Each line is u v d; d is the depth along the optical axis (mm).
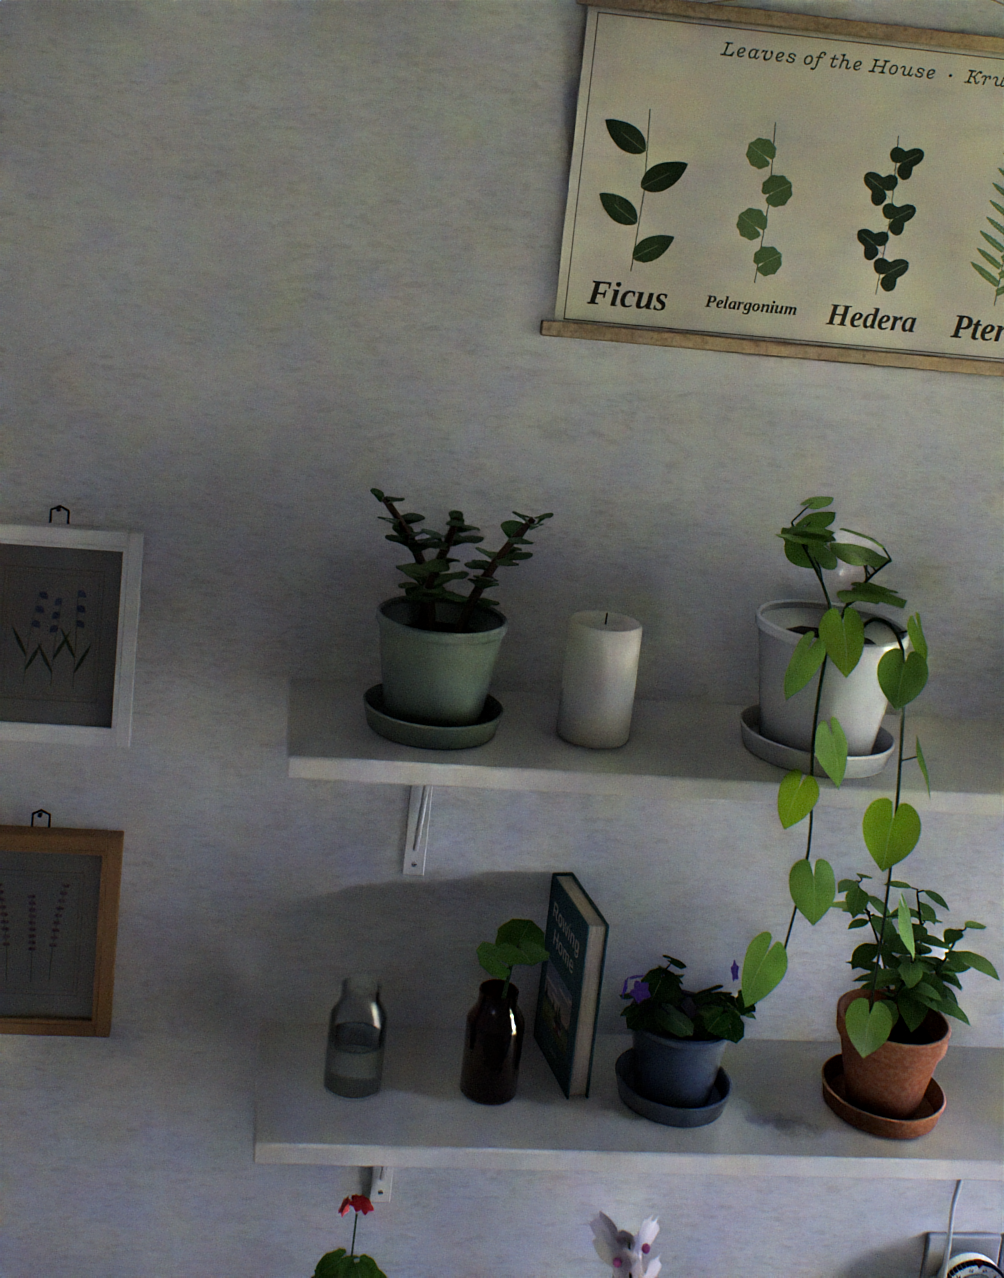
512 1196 1692
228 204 1481
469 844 1618
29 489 1507
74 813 1567
